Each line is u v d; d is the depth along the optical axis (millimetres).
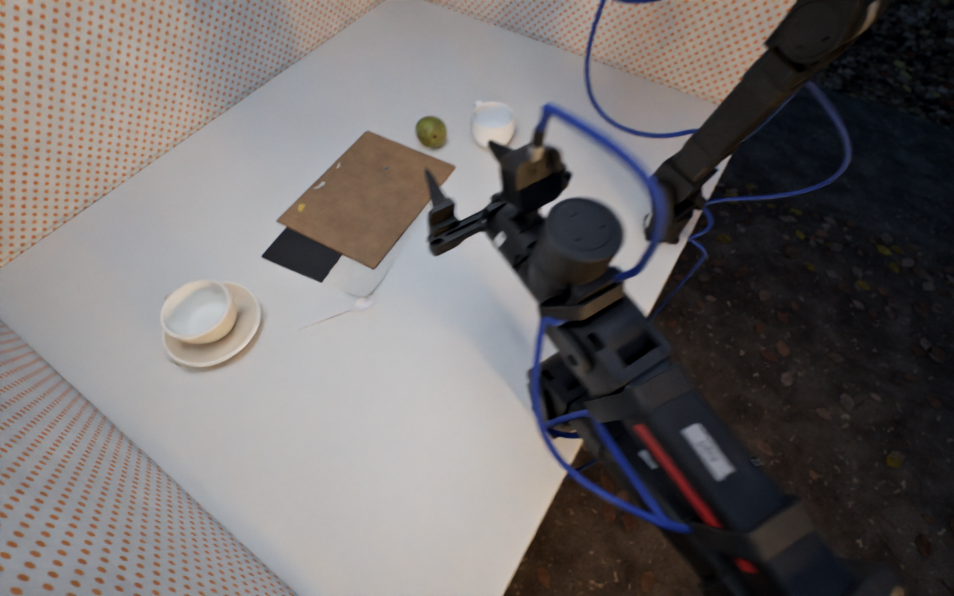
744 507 297
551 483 545
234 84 898
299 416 590
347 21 1060
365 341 644
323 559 506
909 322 1621
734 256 1780
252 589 427
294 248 729
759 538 285
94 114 720
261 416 590
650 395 327
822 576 280
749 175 2024
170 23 747
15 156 662
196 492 543
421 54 1004
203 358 613
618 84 943
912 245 1797
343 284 692
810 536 290
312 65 986
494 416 588
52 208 736
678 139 855
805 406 1471
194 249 731
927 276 1723
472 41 1028
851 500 1326
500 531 519
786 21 410
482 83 948
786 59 460
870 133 2433
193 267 713
